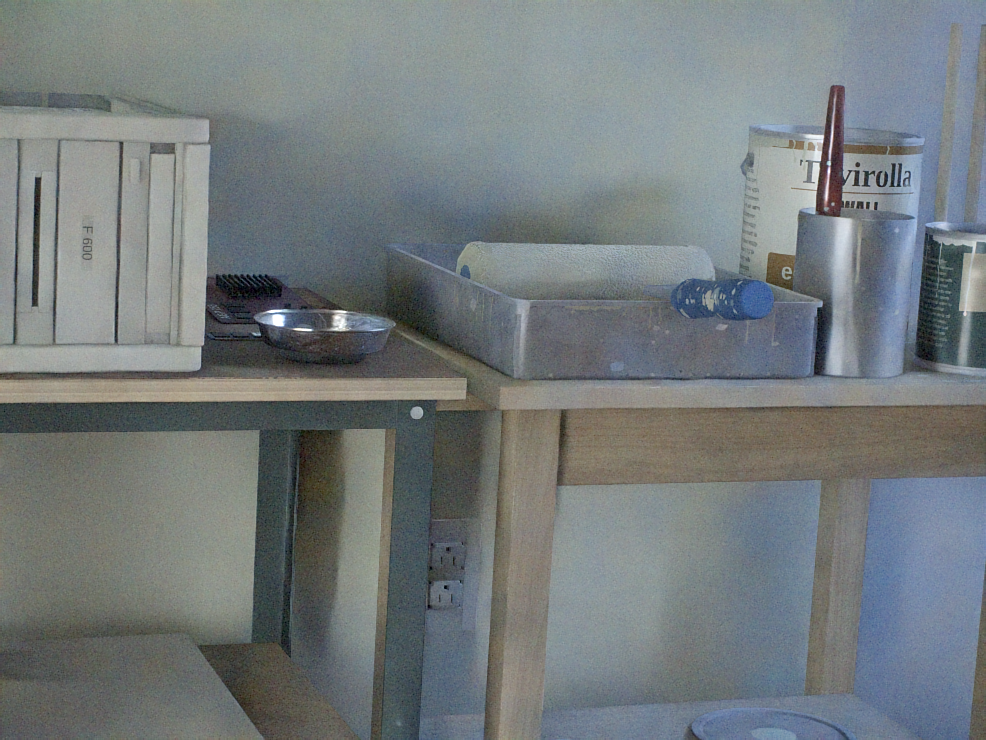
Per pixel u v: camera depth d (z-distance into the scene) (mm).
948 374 2030
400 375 1752
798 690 2483
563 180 2292
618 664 2406
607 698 2409
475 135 2254
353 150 2216
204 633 2252
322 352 1764
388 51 2211
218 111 2167
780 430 1974
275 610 2228
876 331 1975
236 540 2246
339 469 2268
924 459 2026
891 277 1972
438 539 2310
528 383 1866
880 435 2007
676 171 2330
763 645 2459
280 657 2186
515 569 1905
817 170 2158
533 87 2265
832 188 1995
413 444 1789
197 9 2144
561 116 2280
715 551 2420
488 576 2340
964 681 2550
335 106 2203
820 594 2396
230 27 2157
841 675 2399
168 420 1725
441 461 2302
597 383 1884
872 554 2483
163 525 2220
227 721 1959
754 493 2423
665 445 1941
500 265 1991
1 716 1932
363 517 2285
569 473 1916
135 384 1680
